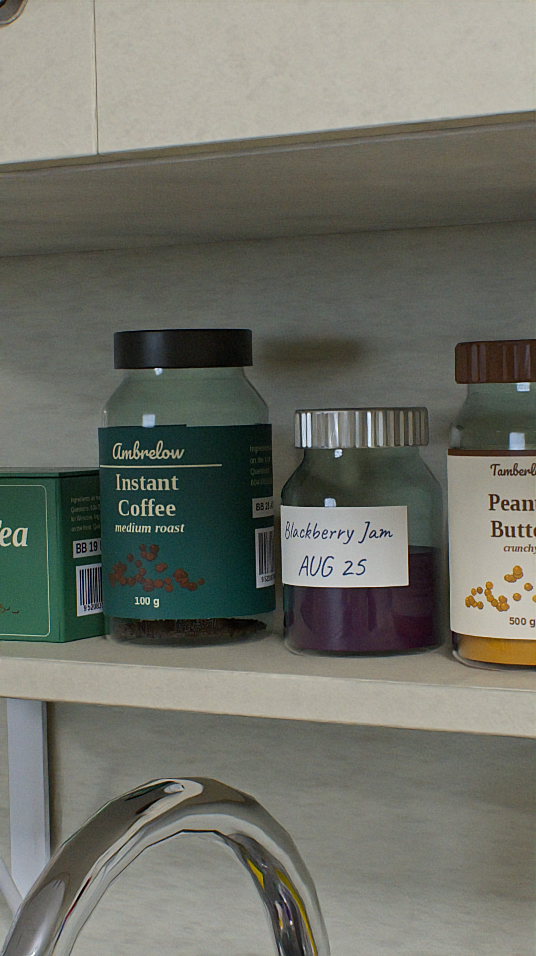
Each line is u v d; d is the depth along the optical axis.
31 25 0.677
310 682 0.832
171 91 0.649
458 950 0.976
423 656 0.885
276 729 1.026
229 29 0.636
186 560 0.917
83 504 0.976
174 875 1.063
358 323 0.991
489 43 0.589
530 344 0.814
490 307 0.953
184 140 0.647
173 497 0.916
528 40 0.583
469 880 0.971
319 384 1.004
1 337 1.110
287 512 0.890
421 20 0.600
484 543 0.825
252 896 1.038
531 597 0.815
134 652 0.922
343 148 0.645
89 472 0.980
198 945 1.057
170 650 0.926
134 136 0.657
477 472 0.827
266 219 0.901
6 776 1.121
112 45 0.660
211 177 0.722
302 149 0.647
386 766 0.993
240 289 1.026
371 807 0.998
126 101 0.658
